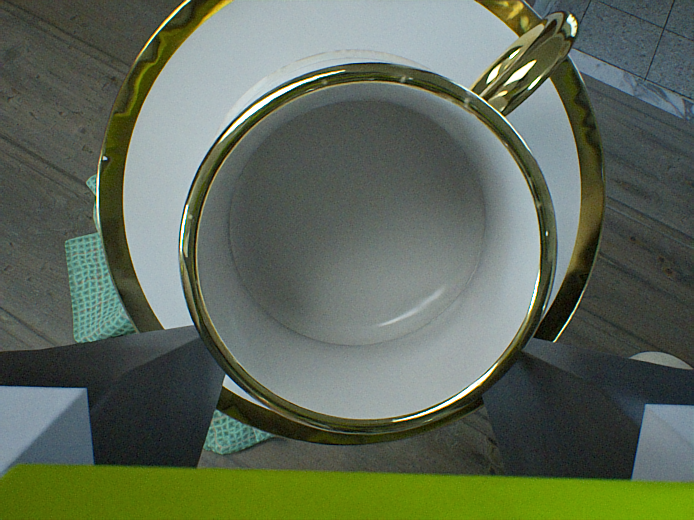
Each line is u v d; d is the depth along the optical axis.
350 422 0.080
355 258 0.129
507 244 0.088
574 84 0.120
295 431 0.135
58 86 0.539
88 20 0.579
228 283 0.090
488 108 0.071
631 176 0.549
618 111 0.585
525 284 0.080
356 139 0.123
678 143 0.572
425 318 0.130
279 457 0.409
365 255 0.129
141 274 0.127
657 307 0.488
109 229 0.123
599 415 0.054
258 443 0.412
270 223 0.127
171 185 0.124
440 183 0.126
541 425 0.070
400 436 0.136
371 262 0.130
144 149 0.122
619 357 0.075
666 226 0.526
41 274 0.455
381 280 0.131
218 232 0.086
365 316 0.132
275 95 0.070
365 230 0.128
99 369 0.056
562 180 0.127
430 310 0.130
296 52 0.120
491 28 0.119
